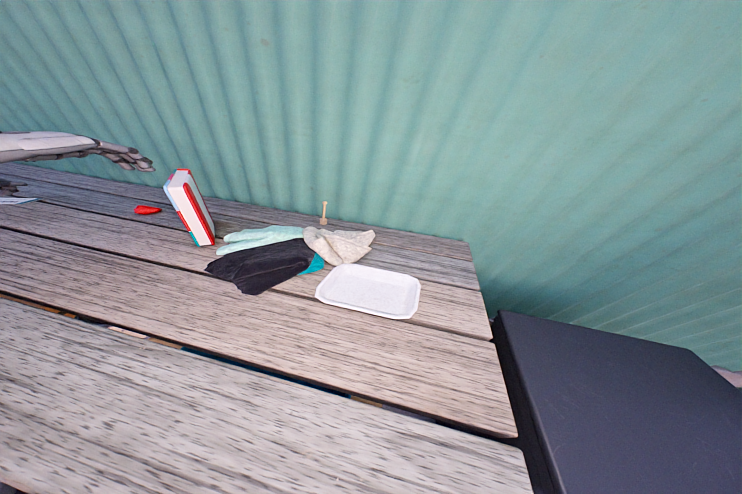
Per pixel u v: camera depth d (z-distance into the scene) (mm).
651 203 456
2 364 212
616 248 551
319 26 384
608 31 316
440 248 560
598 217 511
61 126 692
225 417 193
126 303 295
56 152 240
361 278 402
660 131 386
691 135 372
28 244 390
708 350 729
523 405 356
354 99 448
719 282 556
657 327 706
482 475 177
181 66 491
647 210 471
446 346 287
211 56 467
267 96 489
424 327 314
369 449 184
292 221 617
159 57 485
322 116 487
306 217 657
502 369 450
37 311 269
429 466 178
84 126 679
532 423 327
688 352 468
